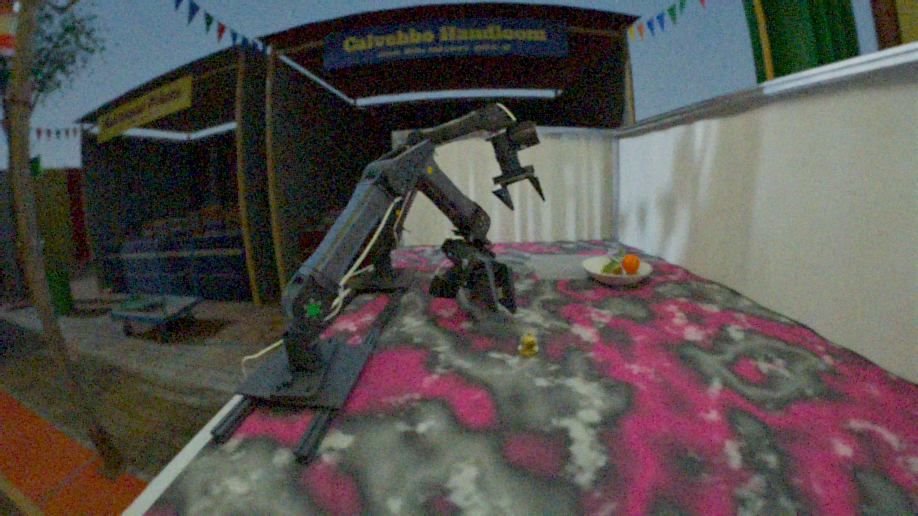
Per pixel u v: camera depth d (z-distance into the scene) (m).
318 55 3.075
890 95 0.236
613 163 1.551
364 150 5.256
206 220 3.152
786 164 0.538
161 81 2.535
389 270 0.992
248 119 2.869
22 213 0.517
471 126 0.824
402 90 4.865
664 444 0.310
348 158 4.881
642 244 1.378
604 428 0.361
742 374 0.403
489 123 0.802
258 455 0.306
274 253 3.504
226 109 3.985
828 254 0.435
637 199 1.407
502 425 0.390
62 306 2.196
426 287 0.993
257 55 2.757
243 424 0.357
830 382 0.302
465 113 5.017
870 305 0.319
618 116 2.885
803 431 0.243
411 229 1.675
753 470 0.225
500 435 0.371
